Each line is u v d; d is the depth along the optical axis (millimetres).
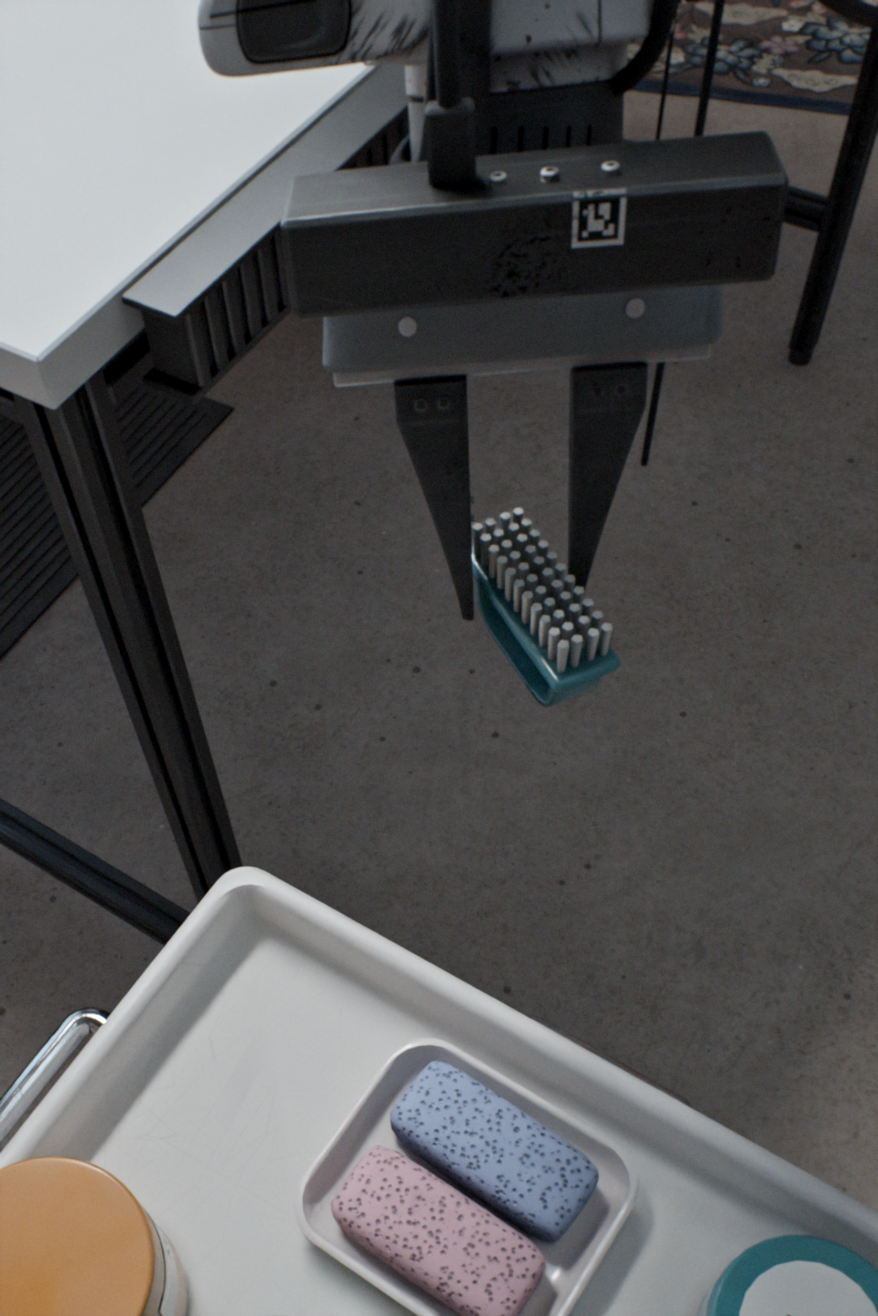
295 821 1367
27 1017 1285
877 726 1351
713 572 1479
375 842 1344
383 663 1462
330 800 1376
